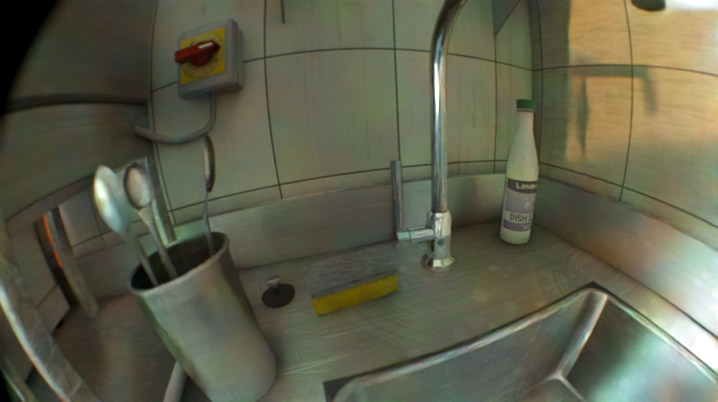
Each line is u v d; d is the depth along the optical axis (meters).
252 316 0.174
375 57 0.327
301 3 0.248
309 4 0.253
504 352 0.253
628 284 0.281
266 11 0.234
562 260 0.354
